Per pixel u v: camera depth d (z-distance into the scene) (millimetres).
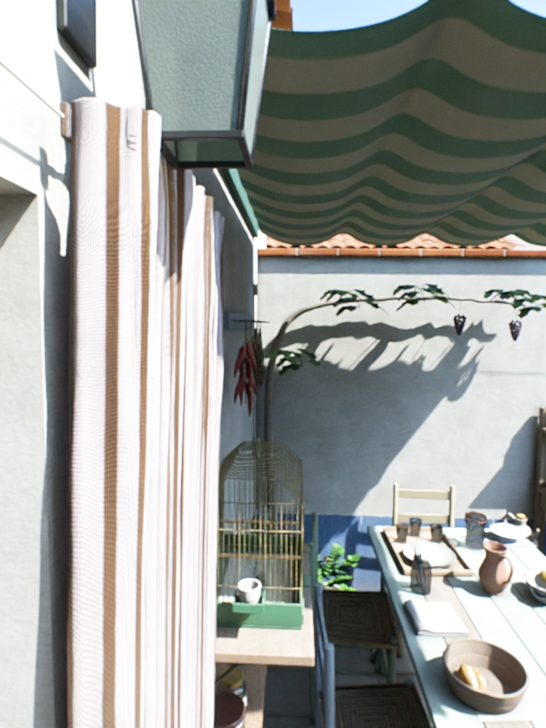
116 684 489
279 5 1848
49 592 489
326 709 1407
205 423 852
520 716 1293
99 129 441
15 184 425
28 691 499
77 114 442
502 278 2845
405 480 2971
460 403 2916
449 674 1355
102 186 451
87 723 484
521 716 1293
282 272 2903
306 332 2925
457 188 1533
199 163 565
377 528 2510
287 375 2952
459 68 893
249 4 452
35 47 447
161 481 593
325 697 1406
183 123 477
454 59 879
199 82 469
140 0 457
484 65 850
